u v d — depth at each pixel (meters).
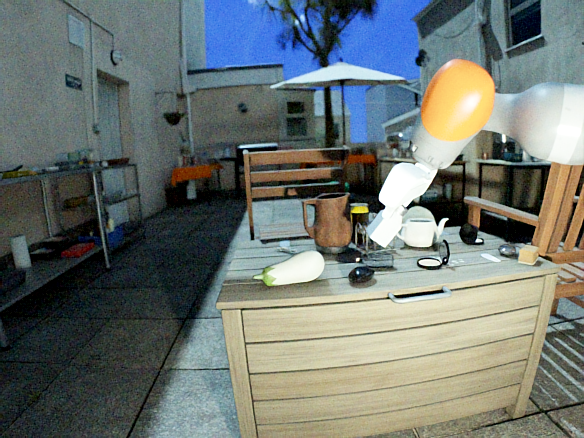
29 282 1.683
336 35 7.137
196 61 8.486
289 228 1.742
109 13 3.521
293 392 0.788
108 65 3.609
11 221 2.068
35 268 1.940
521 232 2.971
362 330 0.759
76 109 2.973
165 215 5.027
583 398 0.887
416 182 0.574
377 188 5.891
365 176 6.448
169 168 6.135
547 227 0.850
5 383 1.107
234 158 6.213
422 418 0.834
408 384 0.809
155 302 1.944
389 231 0.694
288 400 0.793
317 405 0.801
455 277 0.770
